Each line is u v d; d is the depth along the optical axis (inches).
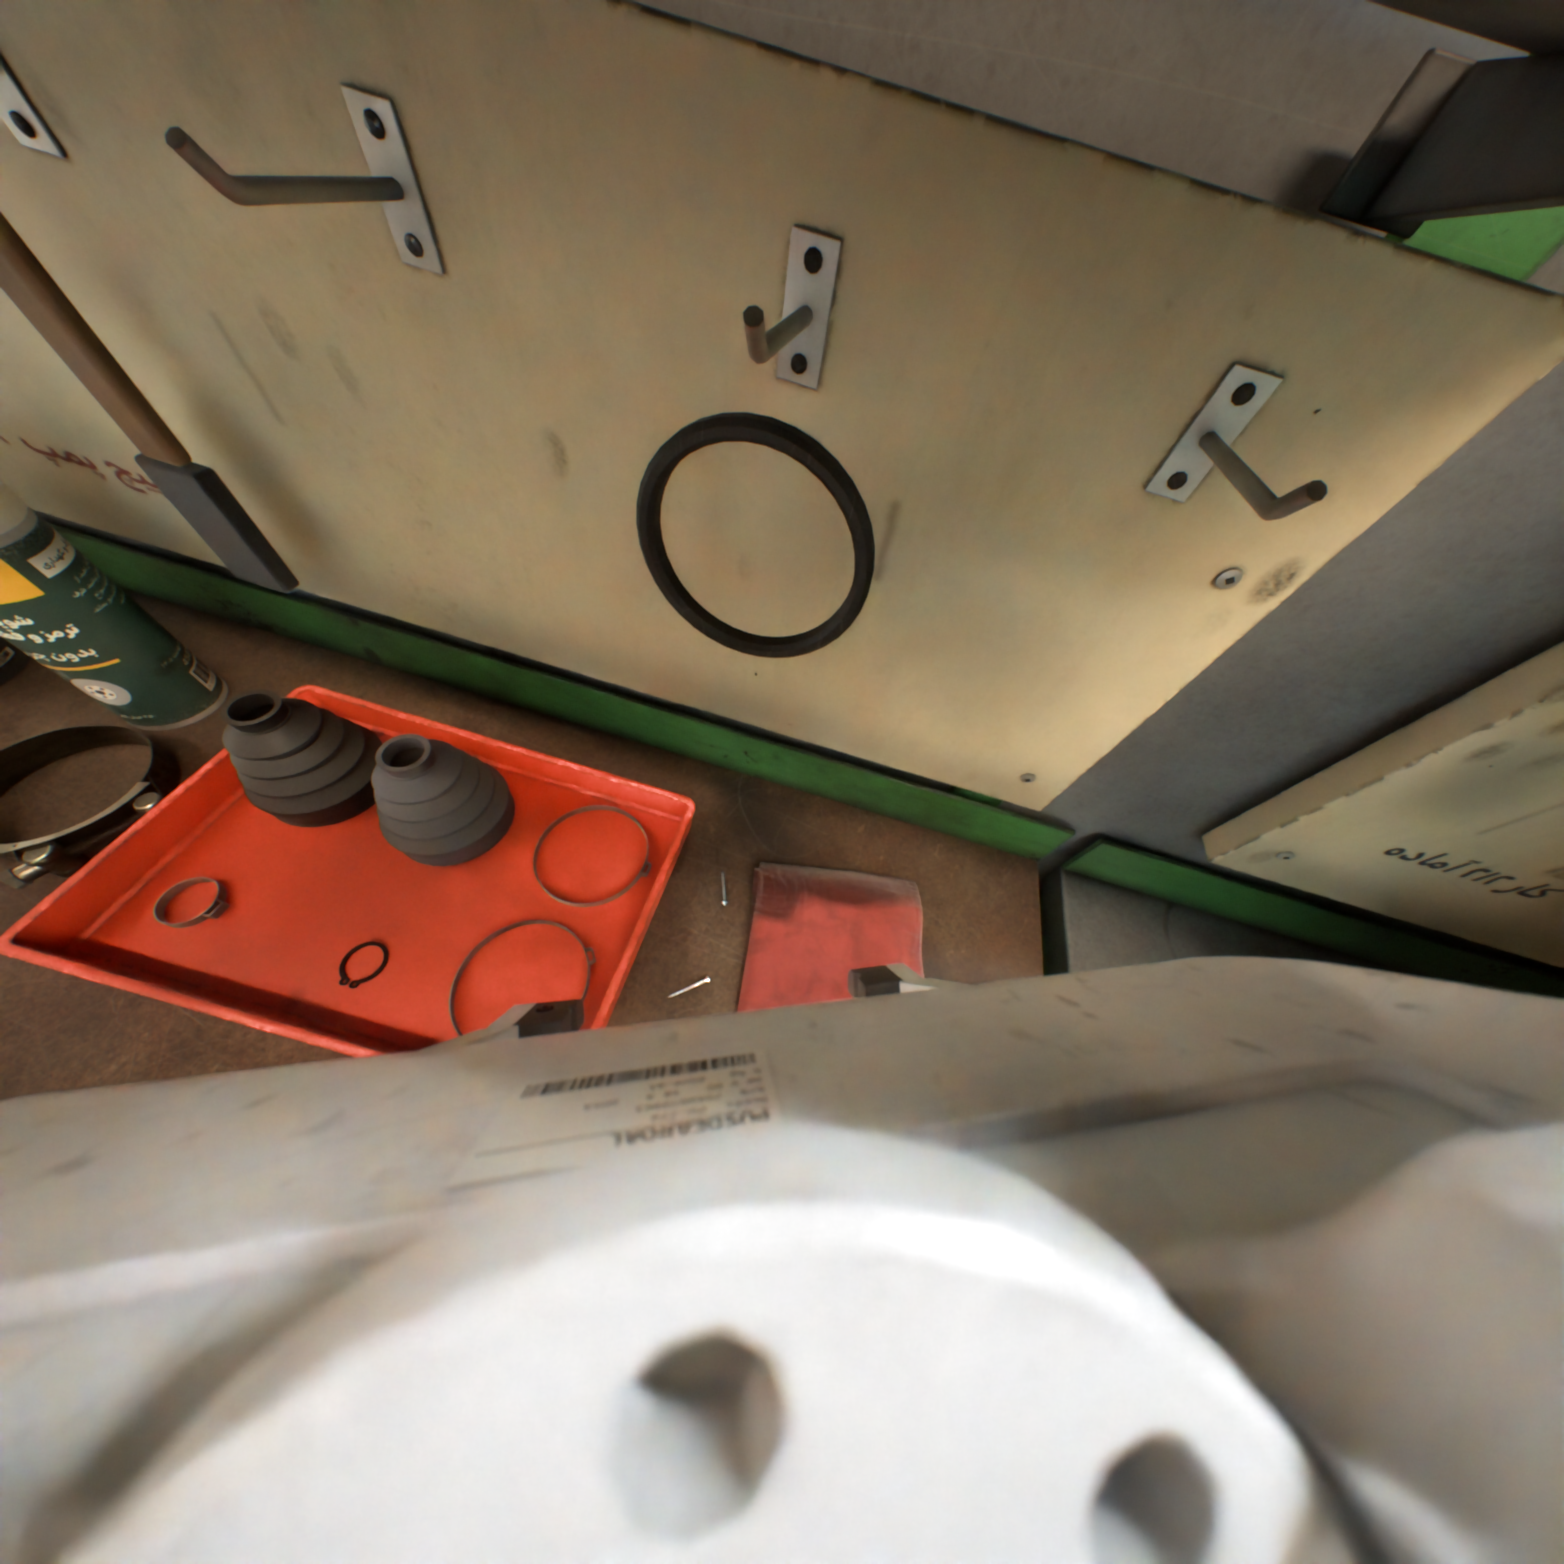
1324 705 11.99
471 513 11.61
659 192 6.78
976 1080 2.12
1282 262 6.03
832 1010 2.96
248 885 13.93
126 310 9.72
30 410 12.20
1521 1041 2.00
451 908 14.52
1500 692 10.02
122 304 9.64
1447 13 4.35
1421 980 2.54
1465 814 11.86
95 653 13.81
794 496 9.59
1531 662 9.71
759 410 8.57
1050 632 10.61
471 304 8.31
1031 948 17.16
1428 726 11.03
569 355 8.57
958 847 18.93
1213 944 18.52
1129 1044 2.36
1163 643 10.22
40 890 13.16
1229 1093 2.03
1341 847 13.70
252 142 7.33
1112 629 10.23
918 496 9.07
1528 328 6.00
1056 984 3.19
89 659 13.82
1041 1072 2.16
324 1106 2.20
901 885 16.79
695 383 8.47
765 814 18.26
